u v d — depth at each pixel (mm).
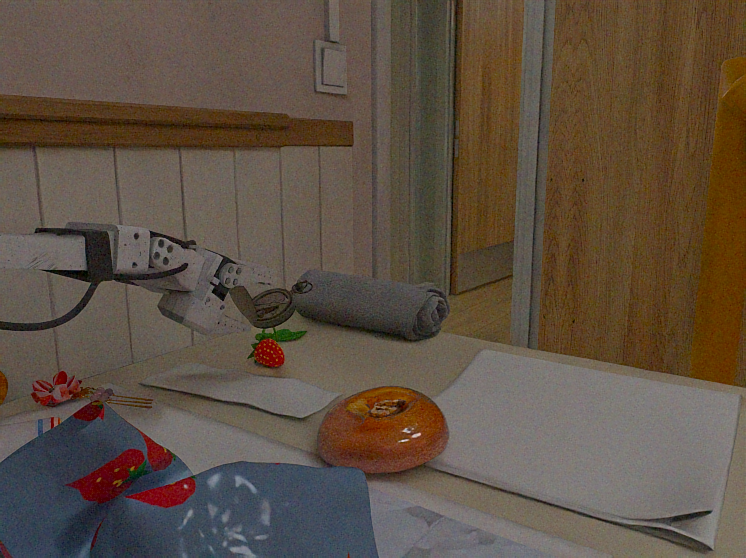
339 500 319
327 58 1012
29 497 279
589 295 1904
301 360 708
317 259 1067
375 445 436
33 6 648
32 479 279
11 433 438
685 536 379
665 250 1750
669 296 1764
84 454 285
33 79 656
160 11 769
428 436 444
